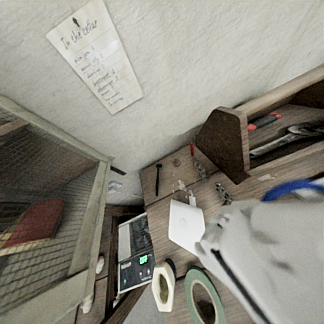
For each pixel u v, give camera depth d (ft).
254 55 0.731
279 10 0.578
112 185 1.402
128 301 1.331
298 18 0.644
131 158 1.141
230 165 0.651
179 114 0.904
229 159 0.626
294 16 0.628
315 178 0.567
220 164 0.779
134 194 2.099
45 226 0.555
